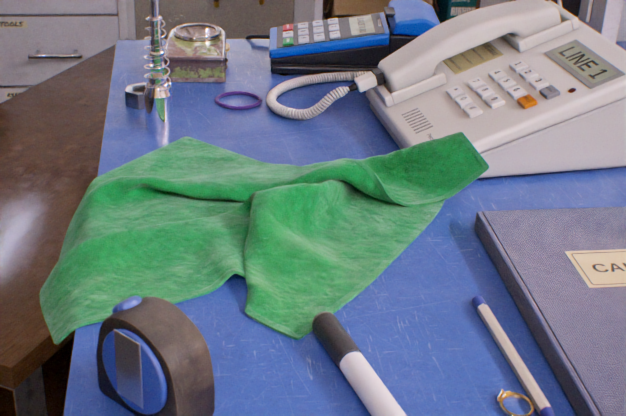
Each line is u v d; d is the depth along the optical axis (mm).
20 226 1618
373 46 1076
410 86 947
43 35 2512
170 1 4281
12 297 1435
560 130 866
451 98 926
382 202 829
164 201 817
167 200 819
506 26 948
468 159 831
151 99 930
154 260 731
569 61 910
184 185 814
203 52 1067
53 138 1926
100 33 2528
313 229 775
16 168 1805
